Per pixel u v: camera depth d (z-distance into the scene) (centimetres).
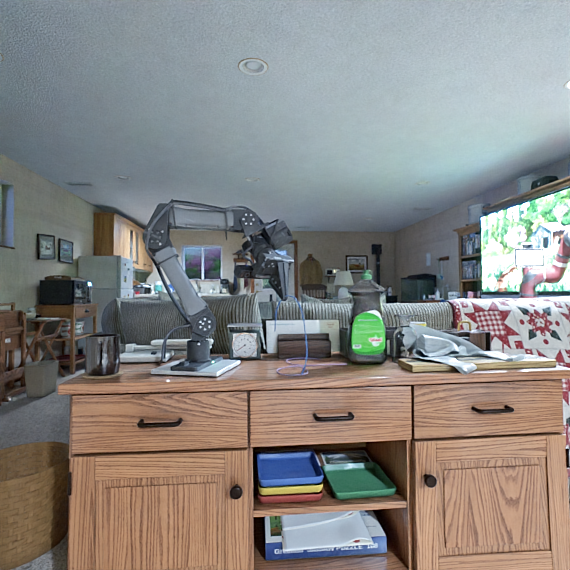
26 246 432.0
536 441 101.3
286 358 124.3
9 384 374.3
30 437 251.0
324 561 102.6
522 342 152.7
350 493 101.0
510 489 100.2
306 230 892.9
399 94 279.2
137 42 218.7
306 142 368.4
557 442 101.8
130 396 92.2
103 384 90.3
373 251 913.0
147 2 189.0
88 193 546.1
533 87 271.5
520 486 100.5
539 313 158.4
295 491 100.0
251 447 96.5
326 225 828.2
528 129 341.7
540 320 157.1
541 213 386.3
